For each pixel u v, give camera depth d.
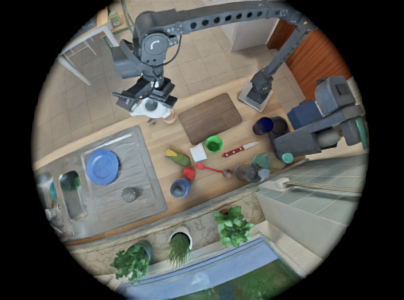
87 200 0.749
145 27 0.248
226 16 0.305
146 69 0.318
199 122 0.810
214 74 1.880
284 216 0.431
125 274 0.409
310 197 0.371
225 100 0.832
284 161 0.533
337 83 0.389
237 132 0.819
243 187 0.750
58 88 1.852
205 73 1.882
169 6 2.094
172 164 0.788
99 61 1.916
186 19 0.263
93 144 0.799
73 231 0.715
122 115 1.782
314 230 0.297
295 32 0.416
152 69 0.330
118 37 1.986
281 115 0.838
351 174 0.363
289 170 0.766
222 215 0.522
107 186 0.769
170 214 0.747
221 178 0.778
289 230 0.426
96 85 1.852
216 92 0.857
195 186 0.771
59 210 0.902
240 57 1.929
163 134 0.814
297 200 0.391
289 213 0.394
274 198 0.482
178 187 0.562
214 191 0.767
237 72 1.889
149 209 0.747
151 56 0.293
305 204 0.348
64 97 1.826
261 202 0.601
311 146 0.524
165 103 0.426
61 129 1.750
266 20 1.541
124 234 0.706
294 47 0.464
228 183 0.774
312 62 1.511
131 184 0.770
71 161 0.782
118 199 0.759
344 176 0.379
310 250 0.331
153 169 0.779
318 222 0.276
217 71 1.888
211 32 1.998
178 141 0.809
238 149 0.794
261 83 0.659
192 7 2.089
